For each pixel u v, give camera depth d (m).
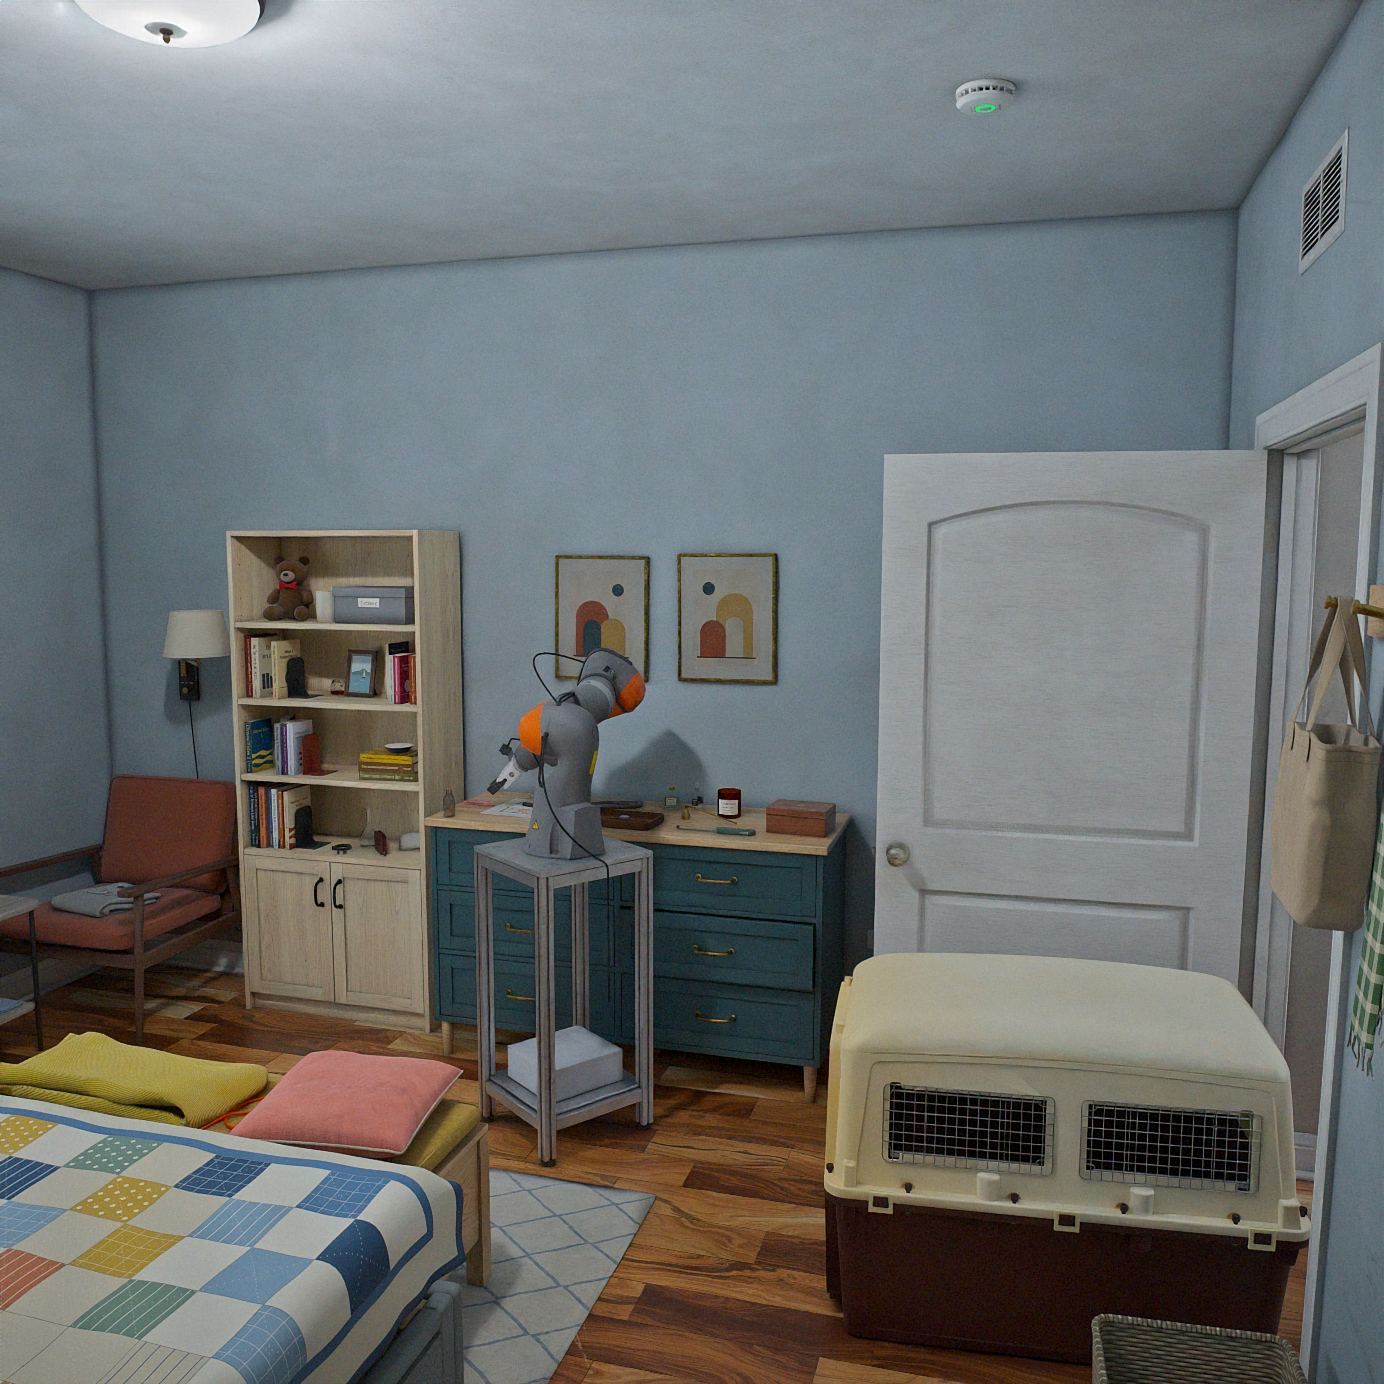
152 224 3.861
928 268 3.928
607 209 3.711
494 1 2.290
